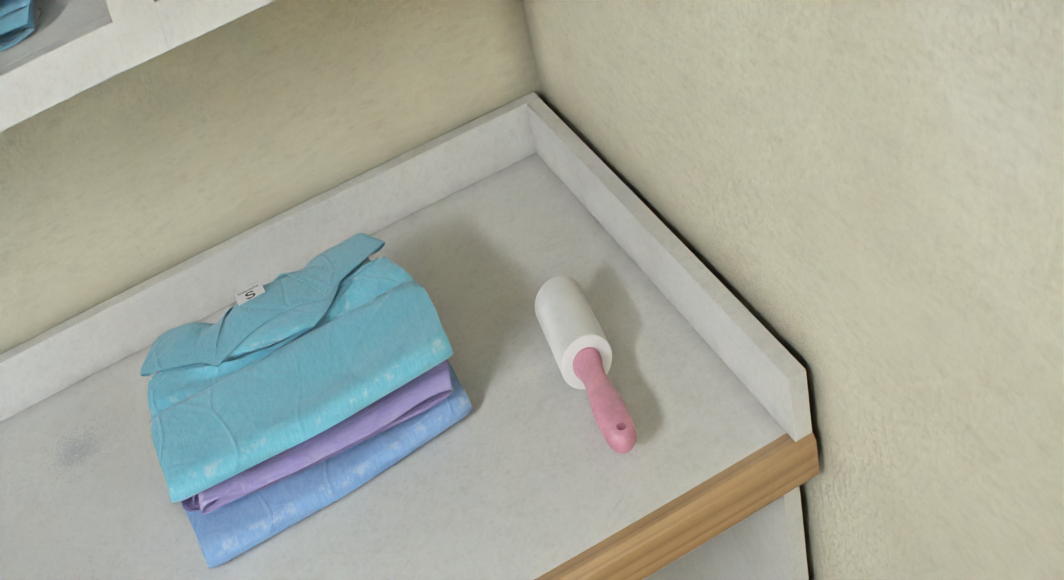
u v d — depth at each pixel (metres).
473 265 1.446
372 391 1.167
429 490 1.183
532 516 1.127
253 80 1.435
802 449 1.120
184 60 1.393
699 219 1.238
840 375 1.055
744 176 1.105
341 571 1.129
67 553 1.231
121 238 1.437
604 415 1.146
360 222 1.535
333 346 1.214
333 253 1.331
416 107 1.532
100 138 1.385
